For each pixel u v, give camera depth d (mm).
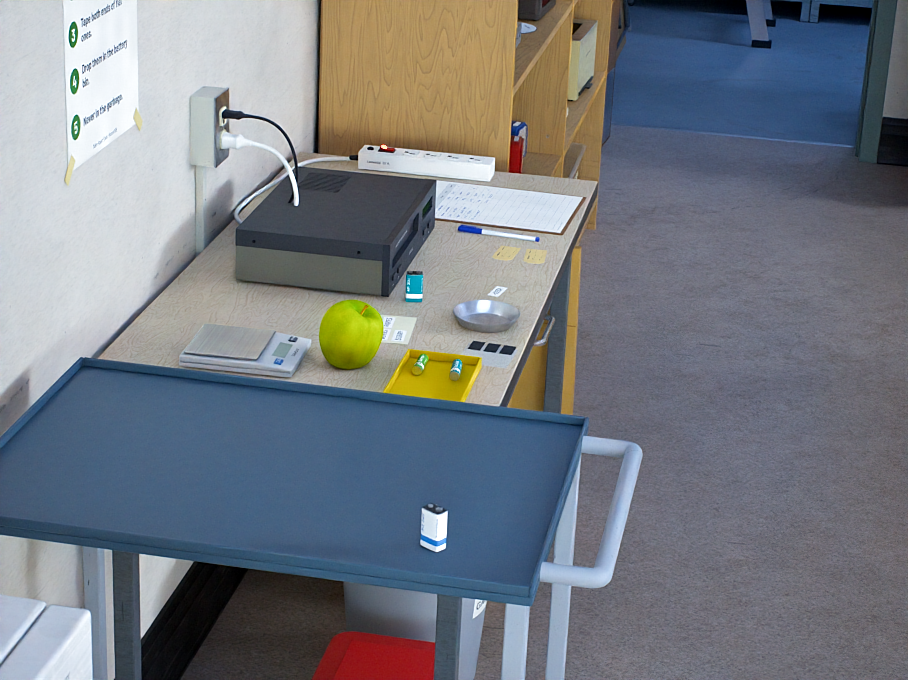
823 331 5090
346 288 3077
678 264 5531
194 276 3132
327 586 3718
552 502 2272
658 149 6617
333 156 3789
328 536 2169
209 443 2381
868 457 4372
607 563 2118
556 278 3209
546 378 3798
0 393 2501
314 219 3137
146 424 2425
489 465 2358
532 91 4754
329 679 3030
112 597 3034
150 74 2935
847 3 8541
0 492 2234
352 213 3174
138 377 2560
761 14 8056
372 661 3082
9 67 2414
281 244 3070
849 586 3809
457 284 3151
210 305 3015
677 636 3601
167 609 3300
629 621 3645
